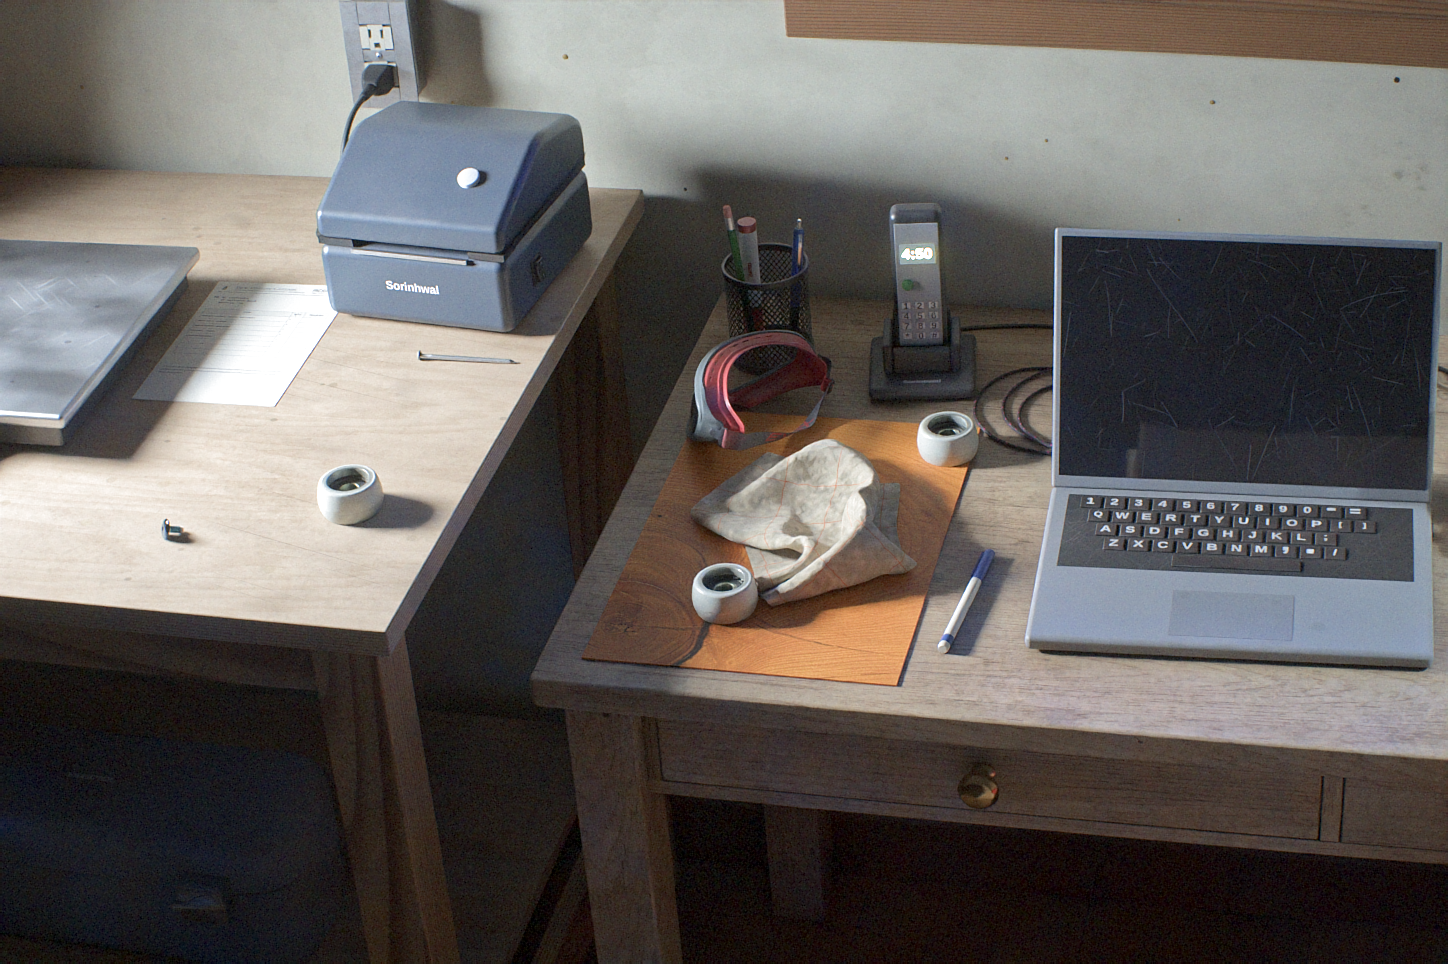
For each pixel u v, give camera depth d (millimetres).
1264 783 2258
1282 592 2328
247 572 2303
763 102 2751
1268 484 2445
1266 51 2573
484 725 3183
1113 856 3124
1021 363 2698
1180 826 2302
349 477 2372
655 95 2777
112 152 2971
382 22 2754
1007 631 2342
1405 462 2414
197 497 2405
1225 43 2579
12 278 2670
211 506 2391
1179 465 2457
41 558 2345
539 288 2621
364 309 2623
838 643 2344
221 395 2545
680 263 2872
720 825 3241
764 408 2666
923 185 2756
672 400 2691
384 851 2402
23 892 2885
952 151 2729
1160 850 3103
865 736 2284
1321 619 2292
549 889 3261
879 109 2724
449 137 2602
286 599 2266
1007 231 2760
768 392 2673
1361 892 3065
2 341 2566
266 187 2894
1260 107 2622
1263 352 2417
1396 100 2582
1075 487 2483
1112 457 2468
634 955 2506
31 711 3269
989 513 2490
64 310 2606
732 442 2559
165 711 3250
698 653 2348
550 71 2791
